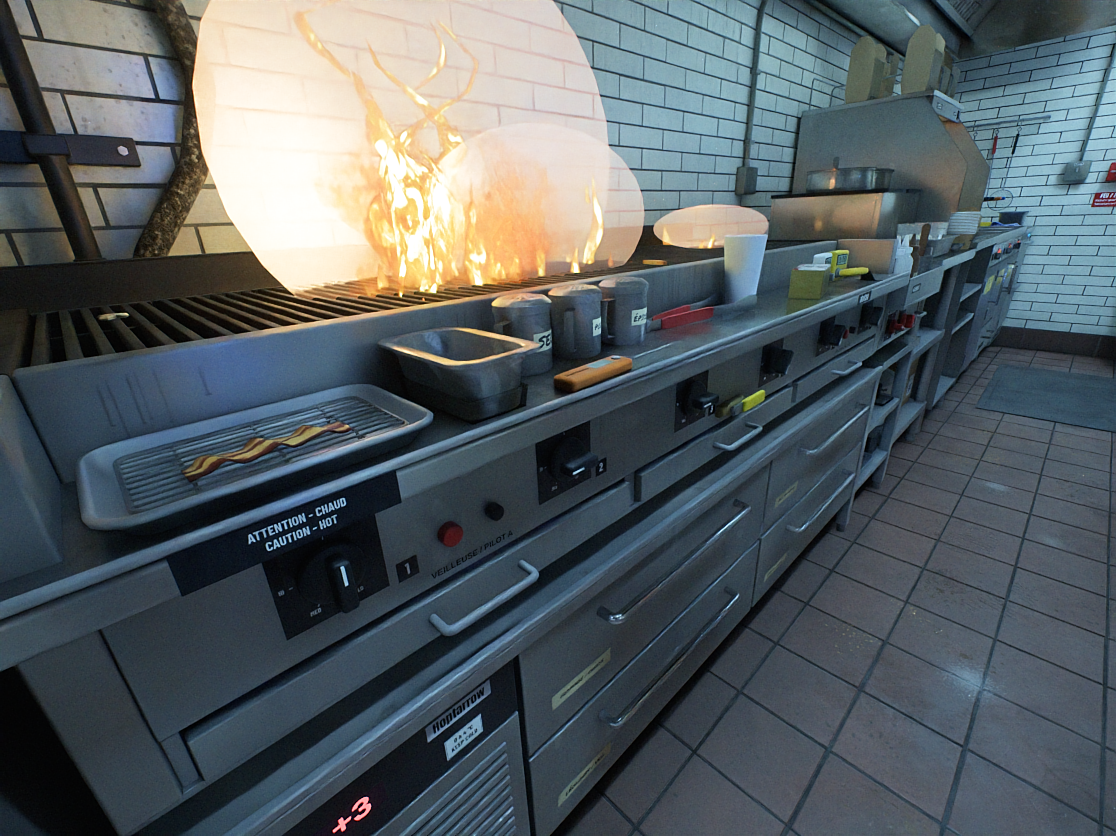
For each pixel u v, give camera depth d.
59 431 0.392
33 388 0.376
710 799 0.968
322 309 0.676
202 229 0.926
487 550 0.552
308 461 0.363
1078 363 3.406
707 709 1.143
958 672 1.209
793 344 1.026
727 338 0.731
